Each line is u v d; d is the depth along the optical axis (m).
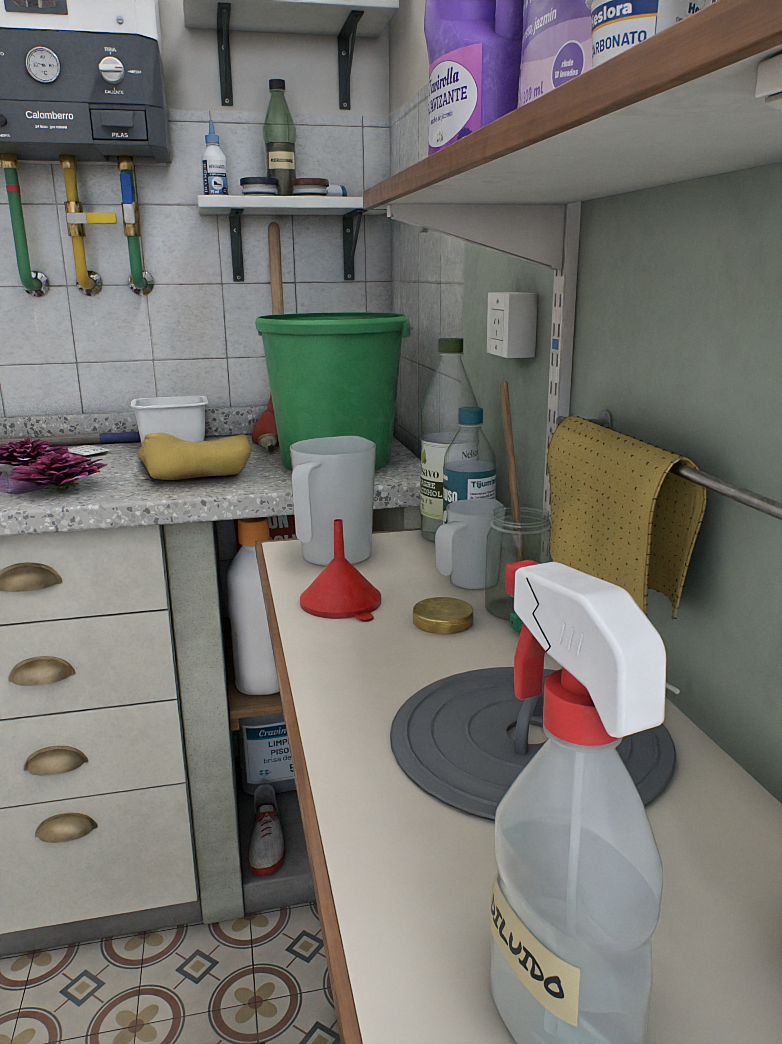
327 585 0.884
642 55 0.305
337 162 1.620
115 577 1.290
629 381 0.757
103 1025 1.337
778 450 0.562
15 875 1.404
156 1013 1.358
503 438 1.105
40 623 1.285
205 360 1.675
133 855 1.445
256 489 1.280
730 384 0.609
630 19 0.441
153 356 1.650
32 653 1.296
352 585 0.885
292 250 1.650
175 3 1.479
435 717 0.665
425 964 0.434
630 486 0.643
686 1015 0.402
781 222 0.542
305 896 1.585
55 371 1.617
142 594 1.308
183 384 1.679
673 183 0.663
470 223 0.812
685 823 0.542
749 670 0.612
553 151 0.459
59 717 1.338
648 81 0.302
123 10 1.270
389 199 0.742
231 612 1.455
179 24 1.490
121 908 1.471
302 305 1.686
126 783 1.400
